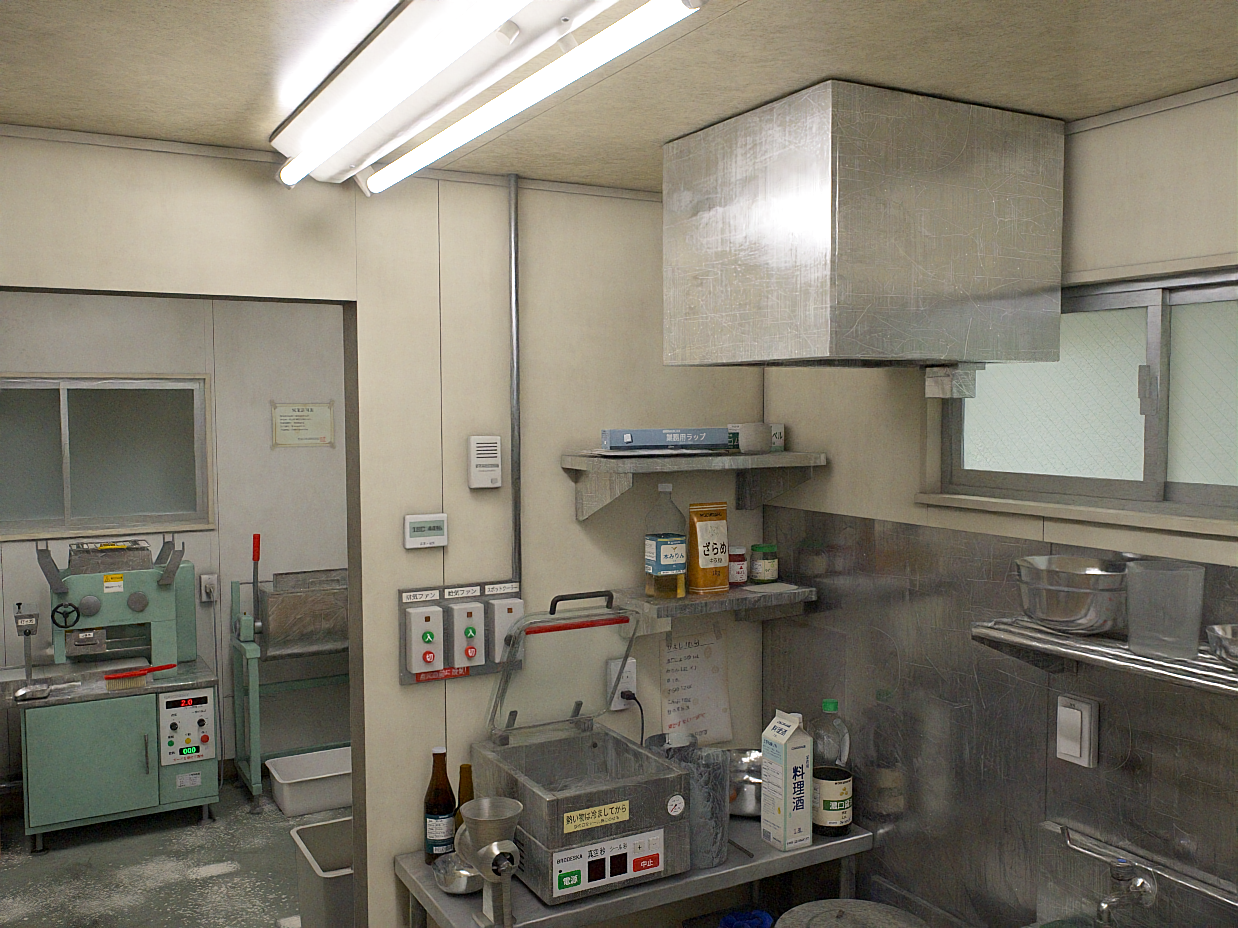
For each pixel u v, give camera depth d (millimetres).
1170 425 1991
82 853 4431
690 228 2125
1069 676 2098
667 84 1795
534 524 2607
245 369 5239
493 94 1849
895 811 2530
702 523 2641
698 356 2116
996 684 2256
